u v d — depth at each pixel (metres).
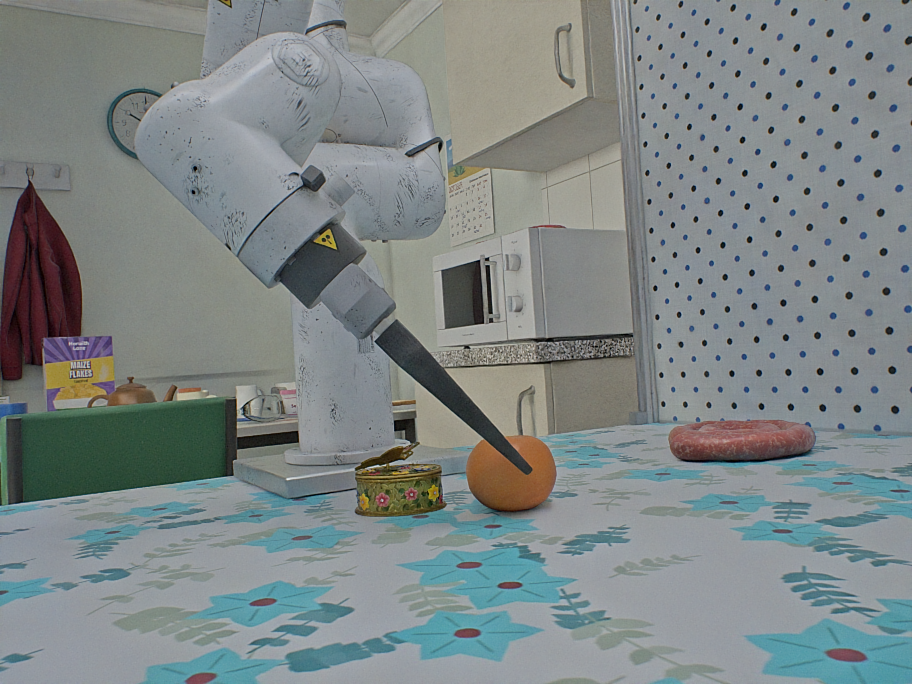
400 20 3.070
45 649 0.313
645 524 0.465
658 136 1.059
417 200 0.761
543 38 1.815
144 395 2.148
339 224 0.522
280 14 0.634
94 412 1.277
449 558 0.415
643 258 1.086
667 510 0.500
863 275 0.812
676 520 0.470
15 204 2.641
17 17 2.670
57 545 0.516
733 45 0.942
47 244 2.589
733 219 0.955
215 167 0.484
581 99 1.709
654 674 0.251
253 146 0.493
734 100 0.945
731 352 0.968
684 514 0.485
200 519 0.576
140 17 2.861
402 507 0.540
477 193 2.701
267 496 0.663
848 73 0.815
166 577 0.414
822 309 0.855
